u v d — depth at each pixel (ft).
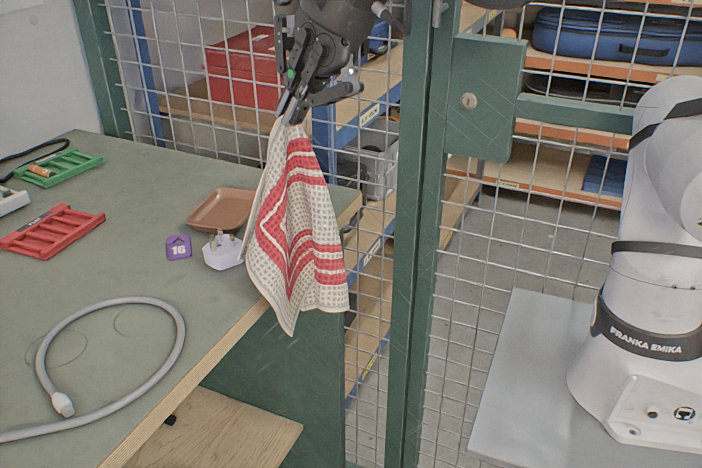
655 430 2.359
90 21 3.653
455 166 9.371
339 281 2.480
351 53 1.946
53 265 2.600
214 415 4.352
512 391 2.566
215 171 3.380
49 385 1.971
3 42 3.332
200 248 2.722
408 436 4.386
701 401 2.267
